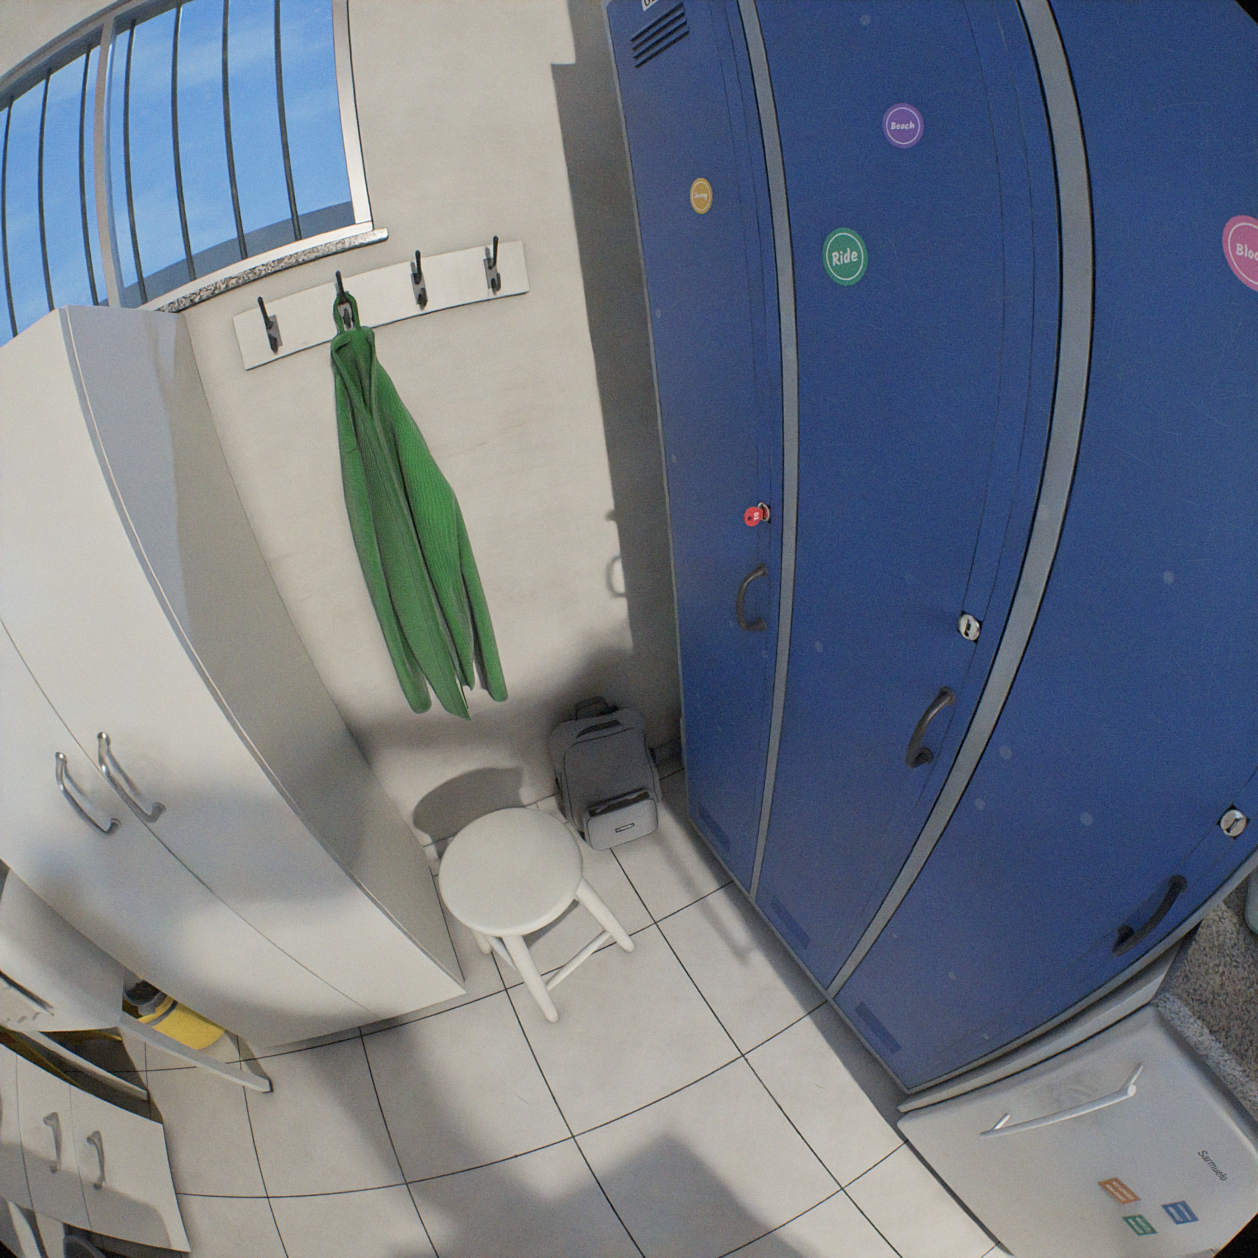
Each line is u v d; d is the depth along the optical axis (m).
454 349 0.862
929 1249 0.371
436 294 0.783
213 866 0.587
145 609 0.420
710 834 1.277
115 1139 0.388
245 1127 0.678
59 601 0.360
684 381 0.715
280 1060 0.868
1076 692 0.328
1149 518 0.234
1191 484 0.195
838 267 0.401
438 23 0.503
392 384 0.767
